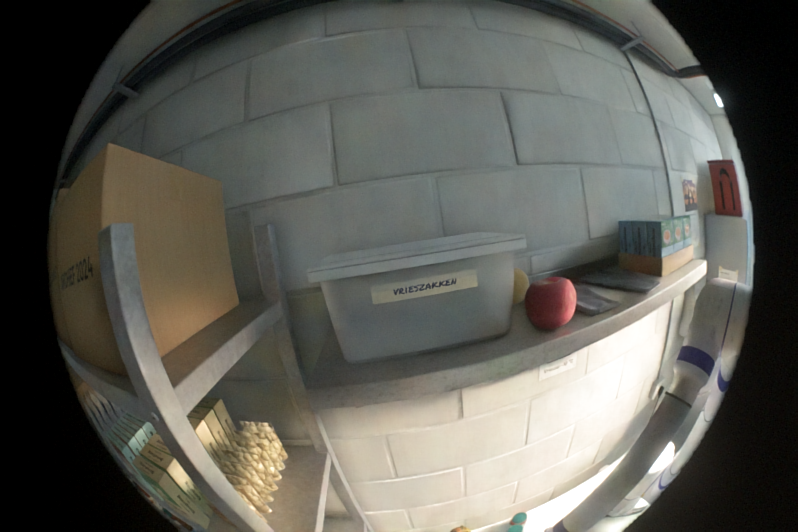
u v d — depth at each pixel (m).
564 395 0.698
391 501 0.685
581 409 0.713
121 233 0.144
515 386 0.676
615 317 0.378
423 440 0.668
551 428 0.706
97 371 0.149
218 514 0.234
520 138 0.624
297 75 0.570
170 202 0.323
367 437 0.656
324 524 0.604
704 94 0.505
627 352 0.717
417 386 0.356
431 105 0.602
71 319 0.142
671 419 0.207
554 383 0.689
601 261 0.663
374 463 0.664
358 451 0.657
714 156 0.749
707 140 0.733
